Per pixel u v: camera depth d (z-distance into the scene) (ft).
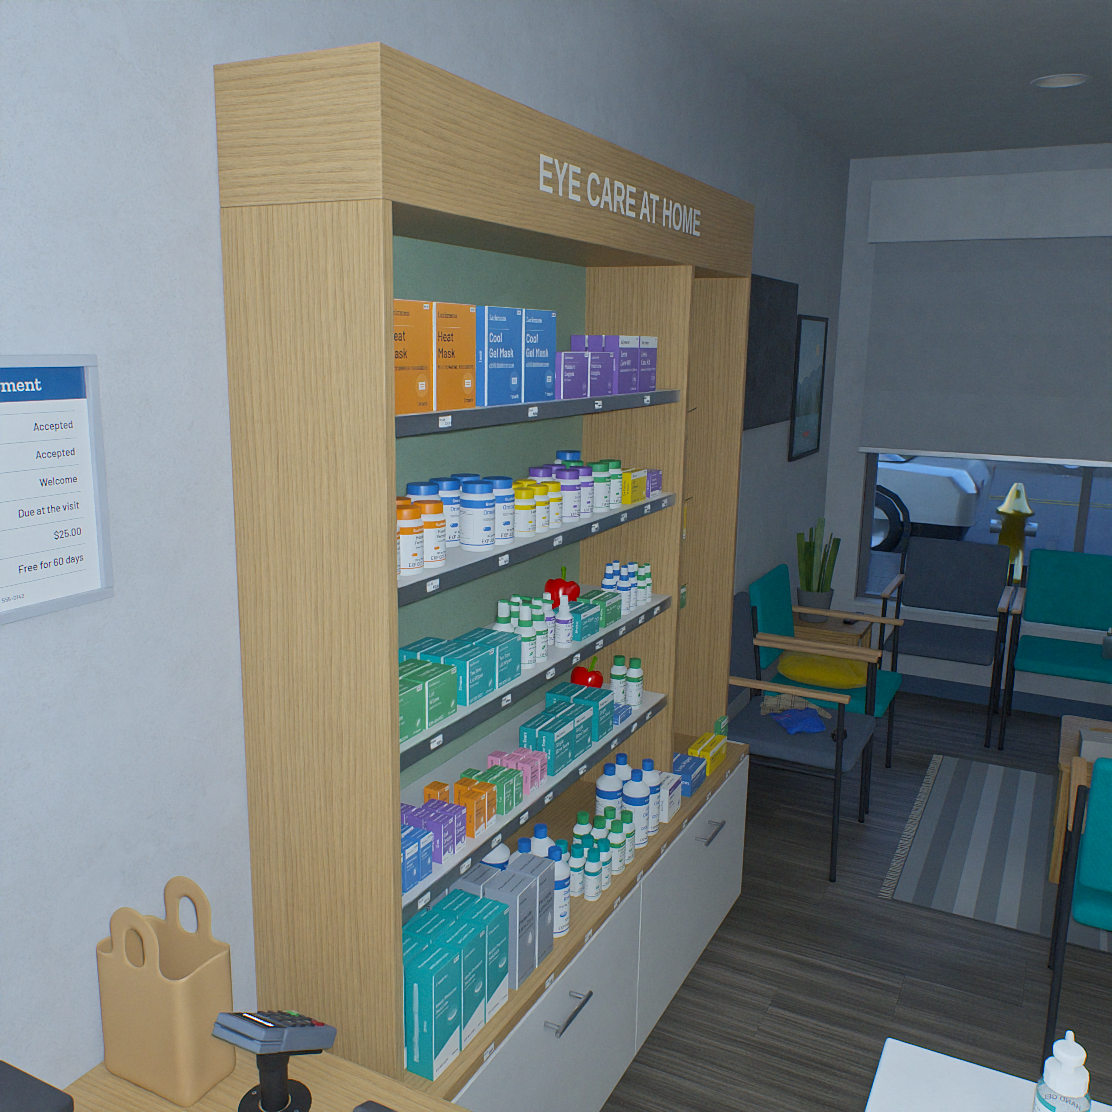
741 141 11.975
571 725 7.379
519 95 7.456
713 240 8.569
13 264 4.132
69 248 4.347
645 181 7.188
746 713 12.703
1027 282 15.989
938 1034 9.077
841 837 12.688
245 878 5.756
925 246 16.565
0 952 4.421
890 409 17.264
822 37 10.322
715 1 9.295
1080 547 16.676
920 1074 3.512
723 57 11.104
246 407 5.188
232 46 5.018
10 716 4.340
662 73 9.716
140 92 4.577
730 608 10.193
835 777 11.400
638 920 7.983
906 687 18.067
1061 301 15.822
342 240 4.743
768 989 9.669
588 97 8.423
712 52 10.825
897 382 17.135
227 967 4.790
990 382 16.486
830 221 16.250
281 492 5.179
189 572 5.141
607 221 6.712
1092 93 12.374
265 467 5.199
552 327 6.449
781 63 11.300
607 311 8.579
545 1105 6.745
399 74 4.622
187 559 5.120
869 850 12.373
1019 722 16.710
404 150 4.715
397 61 4.599
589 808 8.935
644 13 9.212
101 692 4.743
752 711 12.776
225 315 5.145
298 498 5.135
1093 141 15.206
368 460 4.894
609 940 7.466
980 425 16.670
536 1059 6.534
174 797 5.216
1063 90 12.255
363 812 5.302
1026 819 13.219
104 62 4.399
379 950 5.421
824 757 11.509
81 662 4.628
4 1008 4.468
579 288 8.525
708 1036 8.997
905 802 13.696
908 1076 3.501
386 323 4.736
